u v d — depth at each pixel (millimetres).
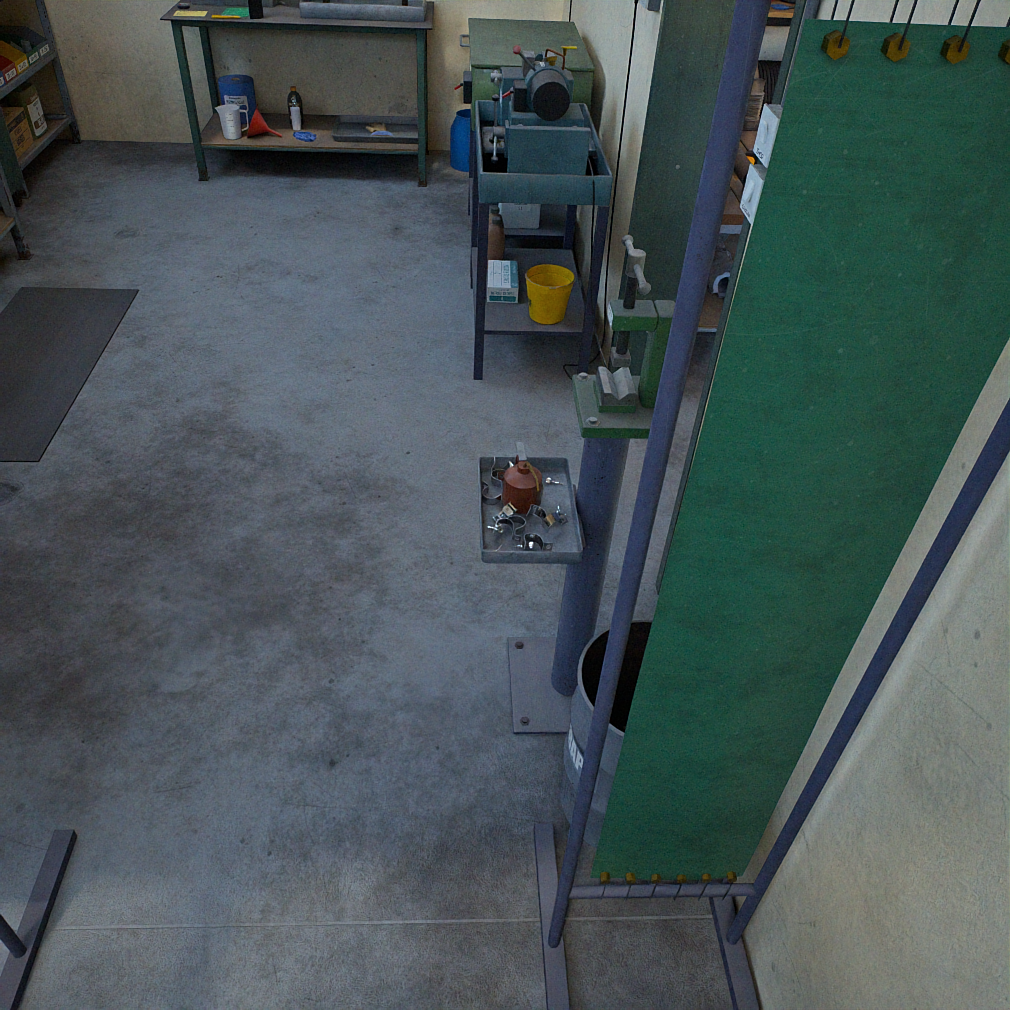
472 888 1822
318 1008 1637
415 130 4842
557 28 3825
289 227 4280
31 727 2074
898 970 1162
